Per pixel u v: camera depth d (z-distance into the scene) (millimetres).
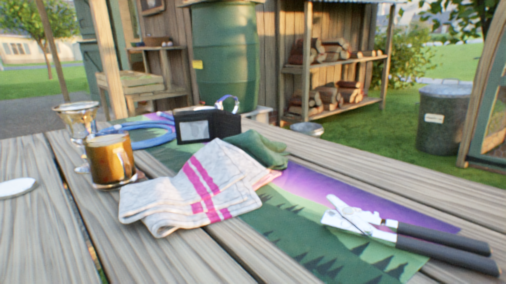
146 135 894
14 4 14483
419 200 483
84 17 4836
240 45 2287
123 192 499
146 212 436
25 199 550
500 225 415
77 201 533
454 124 2400
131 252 394
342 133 3211
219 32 2240
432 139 2513
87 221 470
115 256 388
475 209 450
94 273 361
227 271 352
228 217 453
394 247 378
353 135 3130
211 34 2255
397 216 441
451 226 414
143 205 452
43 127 4072
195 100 2935
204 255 380
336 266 351
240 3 2225
